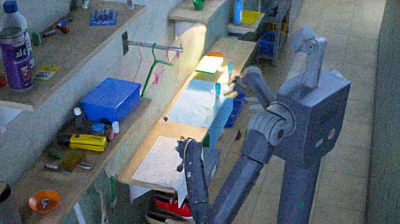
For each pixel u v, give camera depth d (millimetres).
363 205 3572
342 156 4009
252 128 1850
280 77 4966
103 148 1626
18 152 1479
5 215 1257
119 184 2309
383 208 2601
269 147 1844
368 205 3381
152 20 2276
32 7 1385
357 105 4640
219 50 3338
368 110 4584
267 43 5062
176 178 2282
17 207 1314
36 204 1420
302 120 1866
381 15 6511
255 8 4579
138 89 1829
